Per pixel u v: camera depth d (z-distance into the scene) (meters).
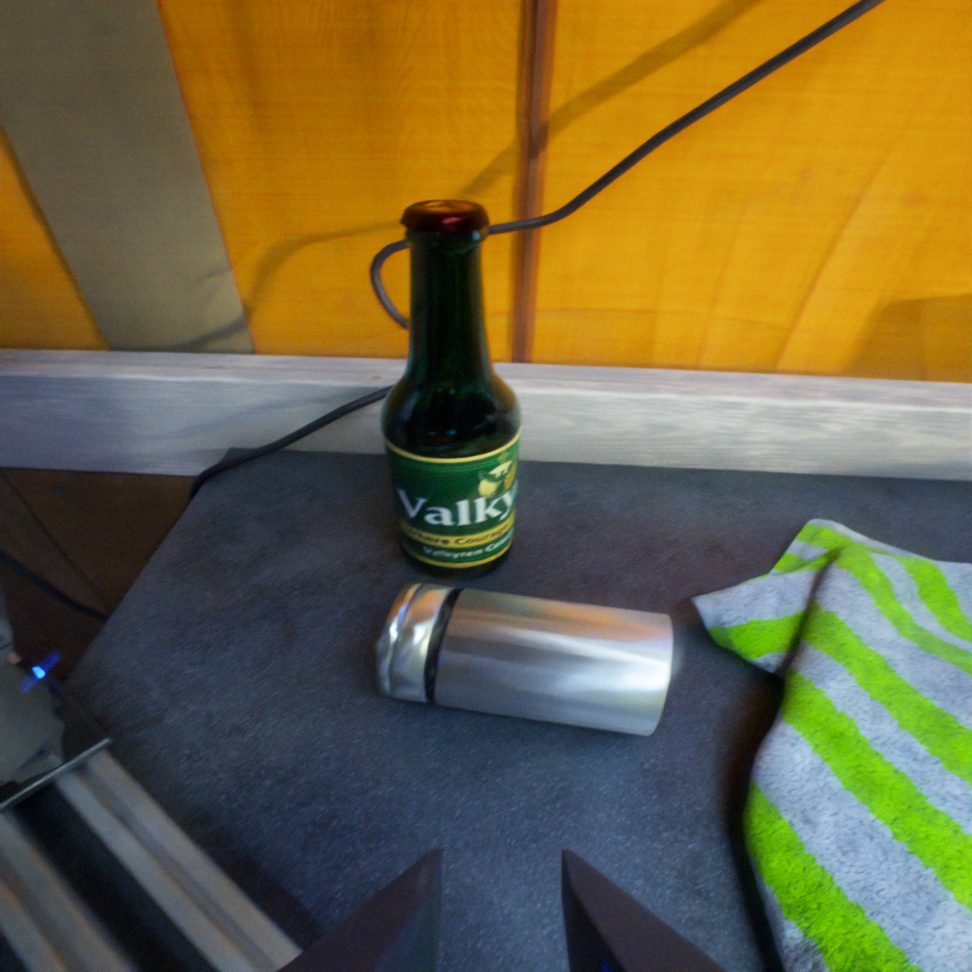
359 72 0.357
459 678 0.265
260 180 0.406
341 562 0.379
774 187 0.388
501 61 0.350
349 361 0.453
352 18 0.337
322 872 0.243
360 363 0.451
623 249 0.428
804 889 0.213
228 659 0.323
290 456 0.464
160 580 0.366
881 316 0.450
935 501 0.429
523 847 0.252
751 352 0.479
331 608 0.351
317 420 0.423
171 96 0.368
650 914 0.080
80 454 0.492
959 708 0.256
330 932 0.075
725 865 0.246
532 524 0.407
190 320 0.488
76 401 0.450
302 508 0.418
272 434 0.462
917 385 0.434
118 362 0.452
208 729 0.292
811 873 0.215
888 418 0.413
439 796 0.268
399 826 0.258
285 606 0.352
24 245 0.452
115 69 0.358
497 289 0.460
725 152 0.375
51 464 0.503
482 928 0.229
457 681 0.266
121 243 0.443
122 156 0.396
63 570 0.626
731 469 0.458
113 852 0.248
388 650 0.269
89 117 0.379
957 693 0.263
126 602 0.352
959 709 0.256
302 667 0.320
